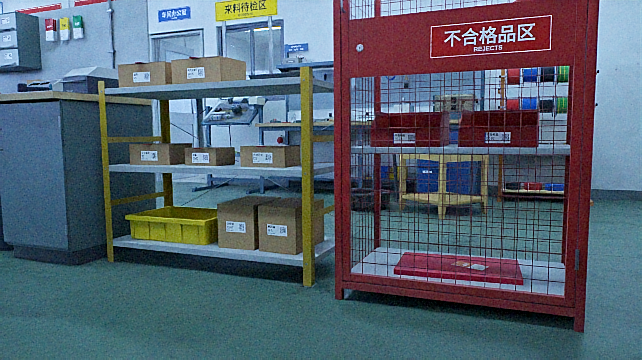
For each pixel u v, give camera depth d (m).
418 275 1.926
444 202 3.687
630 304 1.839
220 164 2.376
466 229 3.289
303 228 2.062
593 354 1.430
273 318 1.732
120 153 2.706
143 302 1.911
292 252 2.171
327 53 5.637
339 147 1.856
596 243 2.843
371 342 1.526
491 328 1.626
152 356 1.444
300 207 2.191
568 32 1.522
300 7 5.714
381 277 1.843
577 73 1.521
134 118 2.797
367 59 1.784
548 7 1.537
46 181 2.425
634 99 4.496
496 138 1.743
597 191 4.683
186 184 6.457
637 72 4.467
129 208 2.781
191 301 1.917
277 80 2.047
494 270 1.926
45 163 2.415
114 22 2.962
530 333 1.583
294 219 2.150
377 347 1.490
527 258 2.521
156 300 1.933
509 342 1.517
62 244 2.423
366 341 1.534
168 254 2.676
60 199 2.398
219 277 2.236
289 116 5.846
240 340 1.550
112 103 2.643
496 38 1.605
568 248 1.579
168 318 1.742
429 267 1.977
